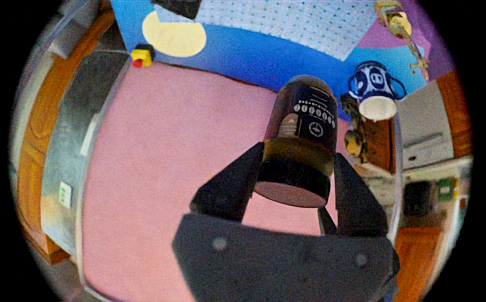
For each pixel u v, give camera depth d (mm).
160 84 605
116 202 491
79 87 655
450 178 586
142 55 488
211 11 356
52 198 513
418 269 584
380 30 249
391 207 1442
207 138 597
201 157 581
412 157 914
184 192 546
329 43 371
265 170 142
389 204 1374
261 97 661
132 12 341
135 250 475
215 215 92
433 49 166
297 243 66
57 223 495
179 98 607
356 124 519
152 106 585
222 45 486
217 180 106
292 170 130
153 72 599
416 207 888
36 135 572
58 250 583
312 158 134
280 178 130
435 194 853
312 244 65
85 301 534
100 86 692
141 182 531
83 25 649
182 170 558
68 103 624
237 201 94
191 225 76
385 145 1166
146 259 476
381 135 1171
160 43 496
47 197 499
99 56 710
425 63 139
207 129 601
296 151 137
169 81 617
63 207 533
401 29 160
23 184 457
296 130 144
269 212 593
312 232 610
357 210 80
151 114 580
